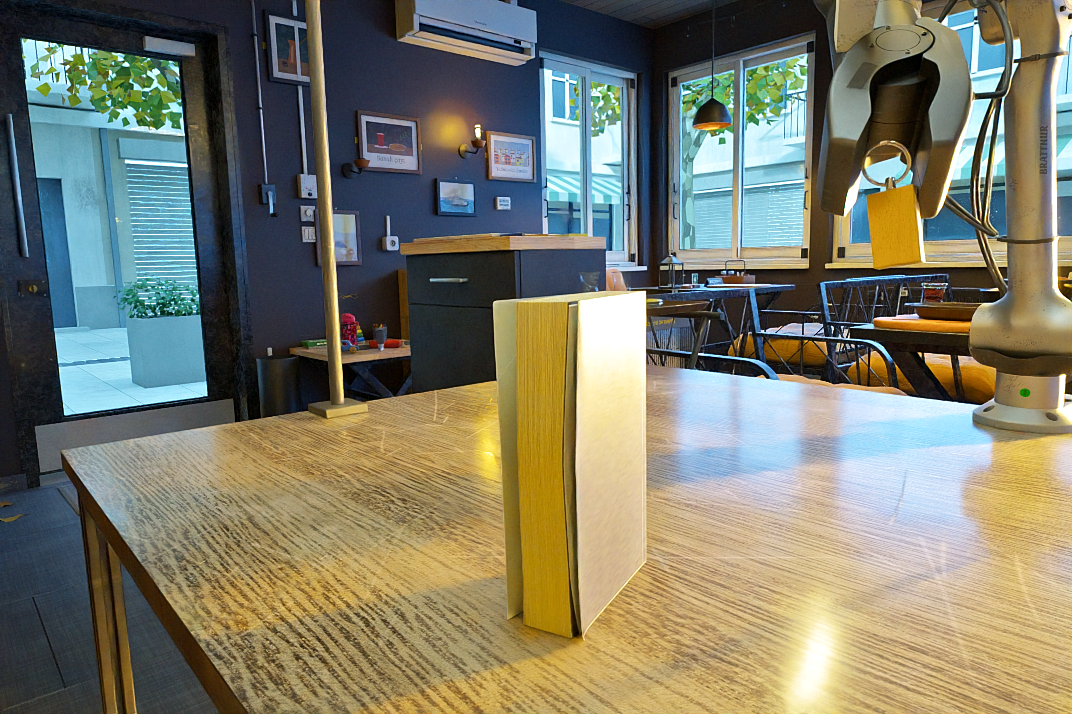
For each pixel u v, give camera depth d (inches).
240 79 136.64
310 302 149.88
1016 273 30.42
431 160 166.57
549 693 12.73
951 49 17.73
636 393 17.02
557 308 13.69
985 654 13.63
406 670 13.56
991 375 105.37
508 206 181.85
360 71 152.85
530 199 187.81
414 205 164.58
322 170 35.66
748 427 32.15
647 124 216.22
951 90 16.89
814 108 179.16
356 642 14.62
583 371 14.19
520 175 184.28
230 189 137.17
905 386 114.76
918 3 22.58
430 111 165.24
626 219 219.78
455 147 170.71
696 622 15.09
